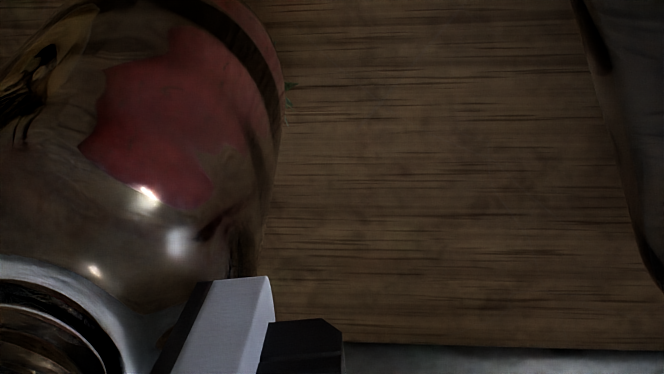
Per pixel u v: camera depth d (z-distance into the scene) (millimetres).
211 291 102
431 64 201
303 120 213
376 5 196
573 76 197
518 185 212
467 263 225
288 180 222
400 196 219
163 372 81
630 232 213
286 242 231
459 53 199
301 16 200
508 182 212
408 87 204
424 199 218
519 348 241
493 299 229
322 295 237
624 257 217
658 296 221
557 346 233
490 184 213
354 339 243
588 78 196
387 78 204
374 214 222
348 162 217
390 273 230
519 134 206
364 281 233
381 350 246
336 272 233
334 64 205
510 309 230
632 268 218
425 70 202
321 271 233
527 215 216
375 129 211
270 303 108
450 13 194
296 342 98
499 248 221
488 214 217
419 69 202
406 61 202
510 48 196
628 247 215
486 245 221
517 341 234
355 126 212
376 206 221
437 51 199
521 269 223
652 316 224
